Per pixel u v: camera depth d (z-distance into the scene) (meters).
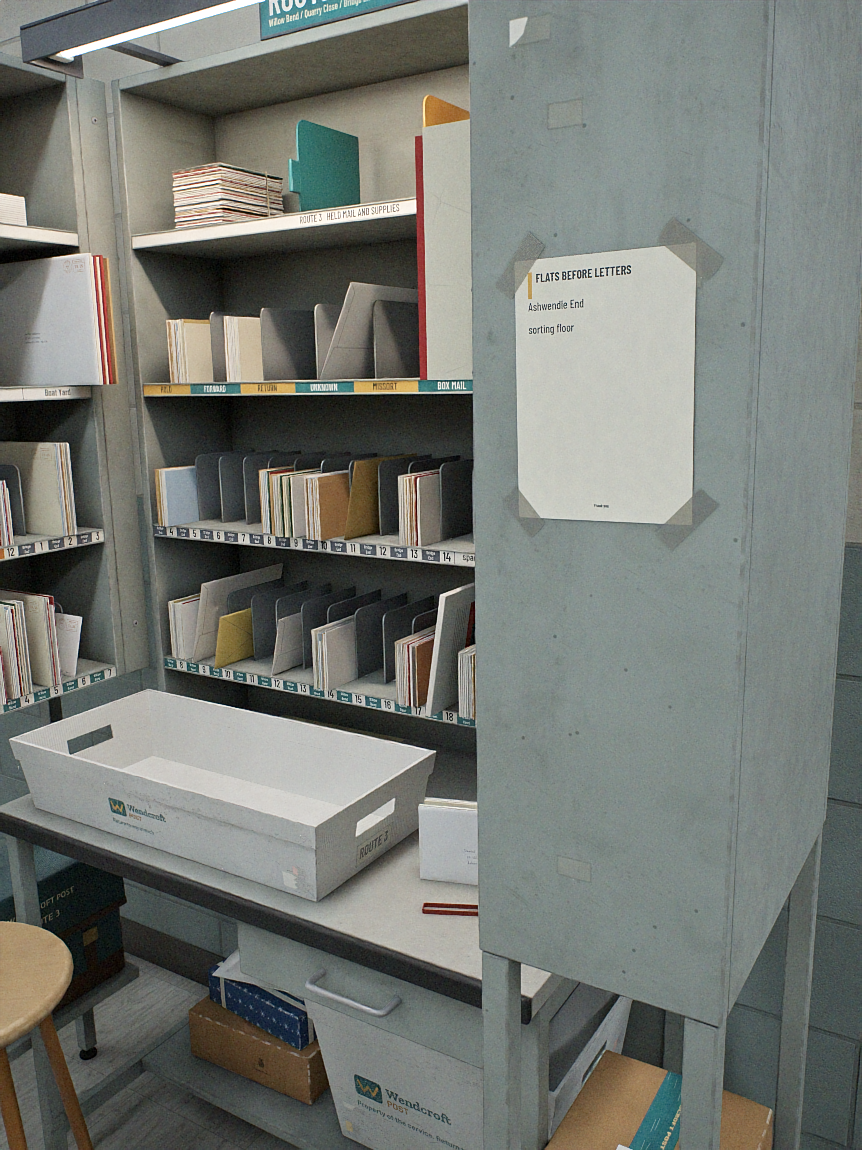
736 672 0.763
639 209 0.736
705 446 0.743
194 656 1.844
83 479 1.796
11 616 1.642
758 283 0.706
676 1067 1.691
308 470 1.722
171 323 1.732
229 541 1.749
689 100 0.703
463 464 1.618
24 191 1.739
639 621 0.797
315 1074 1.797
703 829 0.801
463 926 1.254
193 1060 1.921
